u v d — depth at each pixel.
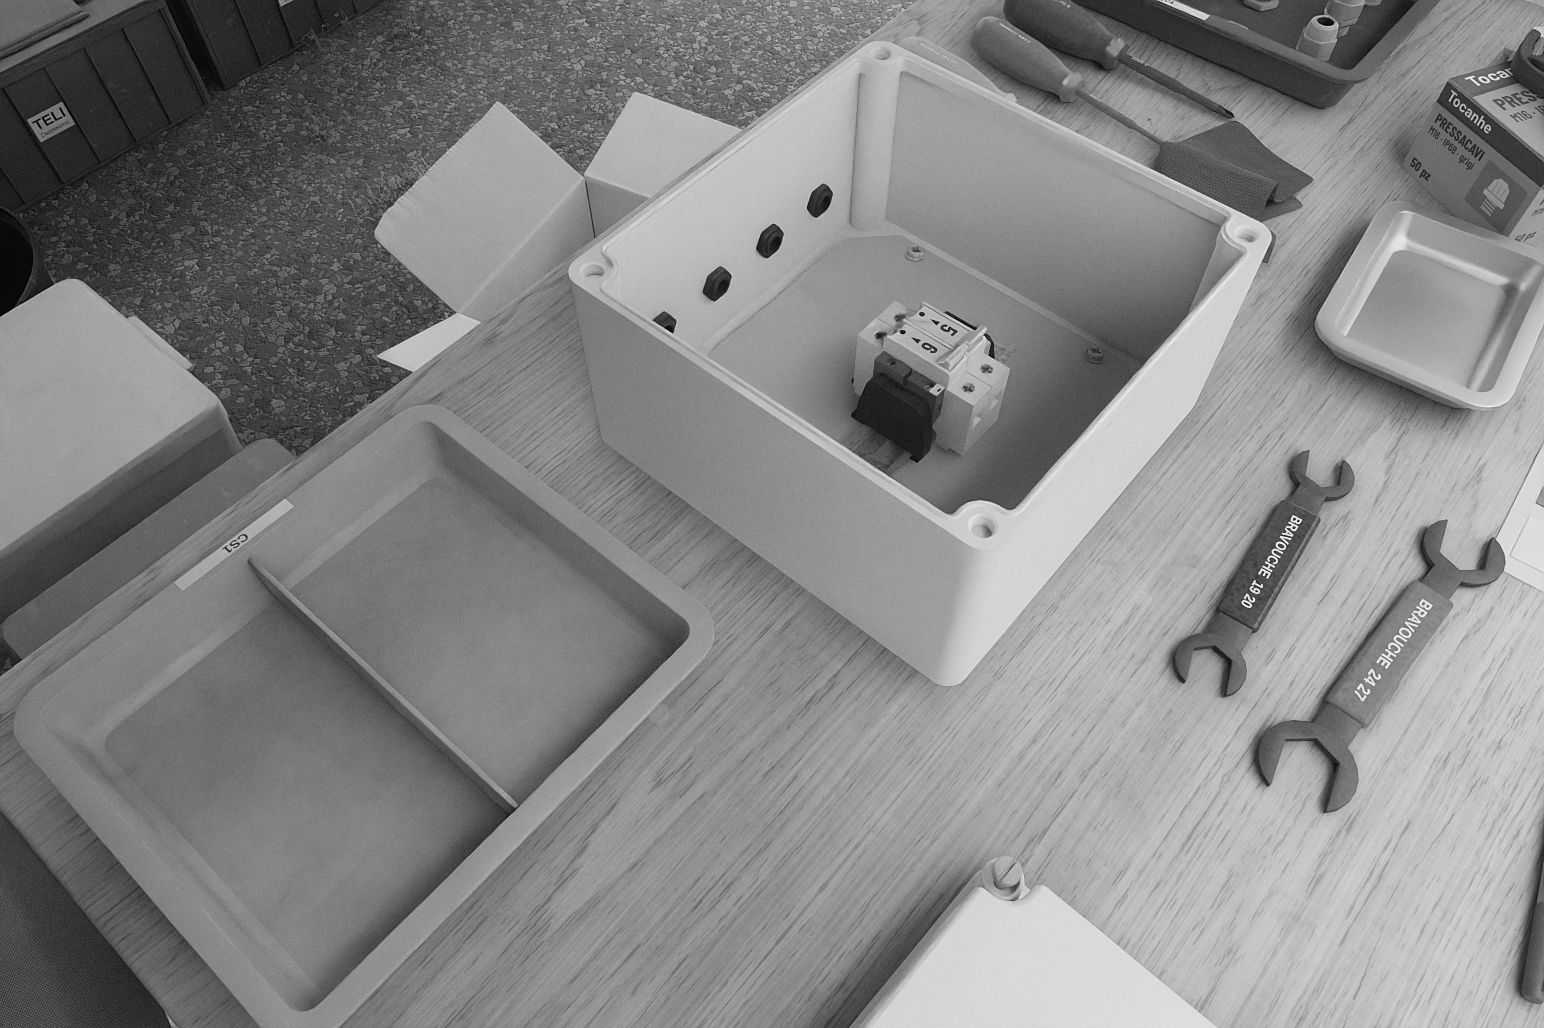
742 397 0.555
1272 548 0.655
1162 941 0.542
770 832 0.571
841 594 0.623
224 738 0.596
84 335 1.299
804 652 0.627
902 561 0.554
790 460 0.564
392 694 0.575
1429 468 0.696
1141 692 0.613
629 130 1.606
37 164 1.976
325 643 0.626
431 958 0.538
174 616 0.602
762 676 0.619
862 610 0.618
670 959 0.537
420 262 1.433
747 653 0.627
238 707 0.606
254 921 0.544
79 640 0.632
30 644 1.080
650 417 0.639
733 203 0.685
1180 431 0.712
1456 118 0.793
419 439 0.675
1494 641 0.630
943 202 0.764
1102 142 0.866
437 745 0.584
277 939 0.540
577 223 1.624
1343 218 0.819
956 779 0.586
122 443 1.213
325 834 0.568
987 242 0.761
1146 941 0.542
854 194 0.787
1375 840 0.568
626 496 0.685
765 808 0.578
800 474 0.566
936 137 0.731
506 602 0.641
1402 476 0.692
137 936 0.544
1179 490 0.687
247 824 0.571
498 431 0.713
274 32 2.201
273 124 2.132
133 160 2.076
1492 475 0.693
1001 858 0.519
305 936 0.541
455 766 0.587
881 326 0.668
